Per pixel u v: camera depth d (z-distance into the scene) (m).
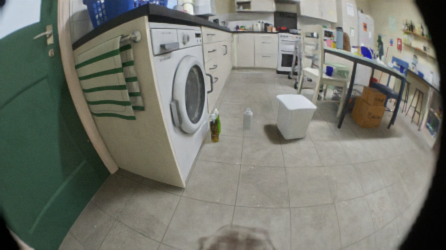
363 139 0.866
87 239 0.378
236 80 2.588
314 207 0.544
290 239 0.433
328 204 0.525
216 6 2.927
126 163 0.846
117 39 0.364
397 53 0.996
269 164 0.891
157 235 0.515
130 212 0.615
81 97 0.618
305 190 0.658
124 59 0.448
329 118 1.268
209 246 0.473
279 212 0.583
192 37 0.788
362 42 1.740
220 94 2.034
